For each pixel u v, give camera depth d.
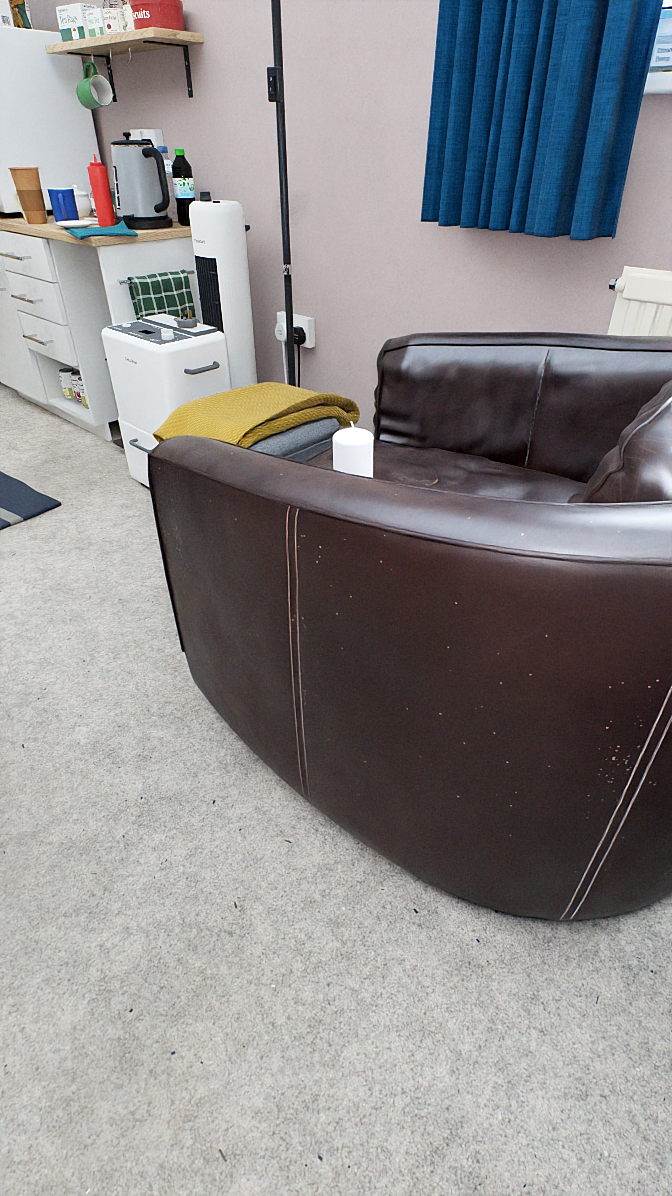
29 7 2.203
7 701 1.270
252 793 1.094
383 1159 0.701
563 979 0.853
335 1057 0.779
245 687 0.979
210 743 1.185
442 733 0.709
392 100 1.465
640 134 1.172
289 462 0.773
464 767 0.721
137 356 1.697
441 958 0.874
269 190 1.833
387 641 0.679
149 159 1.831
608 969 0.864
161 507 0.967
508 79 1.188
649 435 0.628
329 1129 0.722
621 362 1.117
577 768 0.657
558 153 1.163
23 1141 0.712
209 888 0.954
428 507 0.605
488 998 0.834
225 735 1.201
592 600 0.539
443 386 1.286
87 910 0.926
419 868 0.894
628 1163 0.699
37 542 1.774
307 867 0.983
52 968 0.861
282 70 1.465
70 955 0.875
